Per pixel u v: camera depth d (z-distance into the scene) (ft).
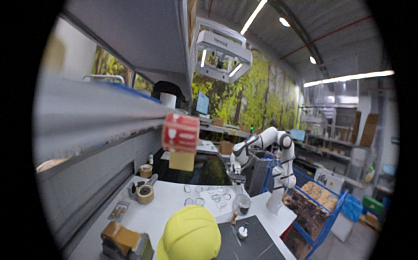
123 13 0.522
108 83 0.300
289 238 2.400
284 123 13.089
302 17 4.820
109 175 0.949
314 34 5.510
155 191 1.622
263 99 11.286
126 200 1.121
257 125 11.525
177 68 2.072
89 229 0.405
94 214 0.583
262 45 10.236
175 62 1.792
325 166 5.510
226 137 10.553
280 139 1.998
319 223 1.485
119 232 0.480
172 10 0.658
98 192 0.774
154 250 0.687
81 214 0.402
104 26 0.551
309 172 5.448
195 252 0.632
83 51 3.300
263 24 8.063
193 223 0.791
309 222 1.882
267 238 1.093
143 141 2.188
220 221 1.399
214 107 9.723
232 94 10.053
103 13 0.392
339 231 2.095
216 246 0.820
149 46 1.221
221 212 1.594
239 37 2.630
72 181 0.331
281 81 11.879
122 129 0.267
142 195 1.228
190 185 2.170
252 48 9.917
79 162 0.446
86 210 0.494
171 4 0.590
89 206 0.559
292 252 2.045
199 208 1.009
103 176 0.819
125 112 0.274
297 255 1.773
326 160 5.502
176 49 1.350
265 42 10.299
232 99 10.133
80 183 0.429
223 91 9.739
